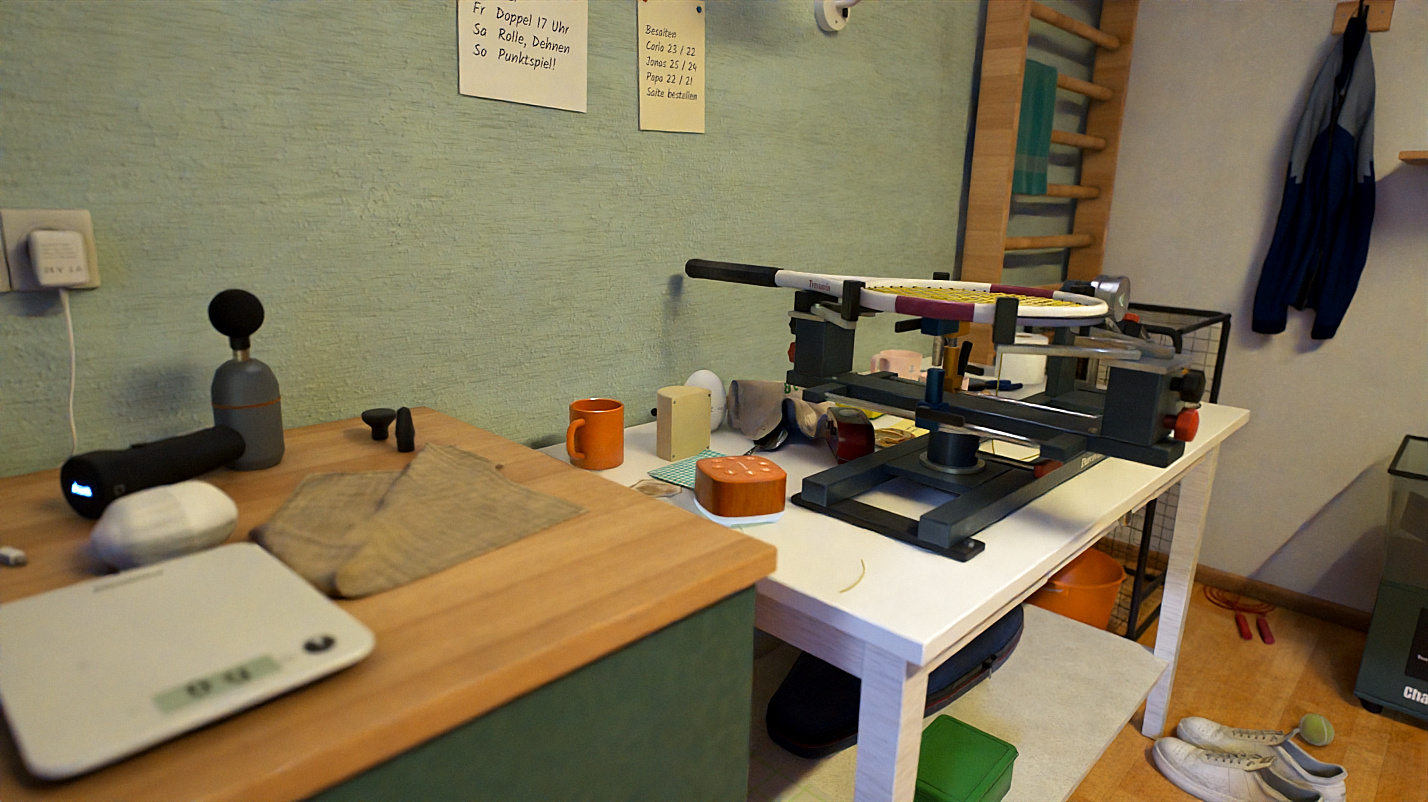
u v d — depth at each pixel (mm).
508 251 1194
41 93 792
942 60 1946
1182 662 2142
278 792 421
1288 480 2403
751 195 1549
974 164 2072
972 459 1093
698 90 1397
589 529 728
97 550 606
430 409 1105
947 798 1231
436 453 896
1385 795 1673
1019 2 1936
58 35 793
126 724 422
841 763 1420
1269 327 2321
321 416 1043
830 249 1761
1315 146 2188
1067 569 2242
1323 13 2189
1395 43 2099
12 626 510
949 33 1946
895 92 1830
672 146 1385
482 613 578
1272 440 2416
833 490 1040
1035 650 1800
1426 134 2084
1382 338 2205
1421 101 2081
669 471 1176
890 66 1798
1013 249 2203
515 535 707
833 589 845
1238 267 2410
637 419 1442
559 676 564
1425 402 2164
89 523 709
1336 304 2214
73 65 806
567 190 1249
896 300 997
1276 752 1664
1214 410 1651
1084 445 953
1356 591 2329
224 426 827
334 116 988
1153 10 2462
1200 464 1667
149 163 864
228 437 819
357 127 1010
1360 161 2122
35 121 793
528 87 1163
